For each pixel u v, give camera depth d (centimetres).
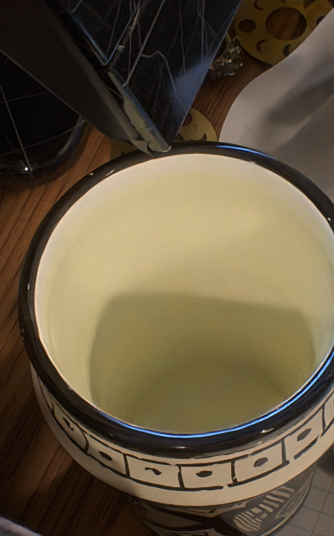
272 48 52.6
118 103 35.4
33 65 35.4
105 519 45.6
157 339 43.9
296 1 53.4
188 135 51.3
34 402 47.4
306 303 39.7
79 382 38.9
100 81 35.0
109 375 42.5
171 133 36.5
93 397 40.5
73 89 35.6
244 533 42.9
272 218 38.9
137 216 39.4
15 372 47.9
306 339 40.9
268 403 45.9
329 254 37.1
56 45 34.2
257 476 36.4
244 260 40.6
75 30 33.3
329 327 38.3
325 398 35.4
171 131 36.4
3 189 50.9
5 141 49.8
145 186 38.4
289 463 36.6
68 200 37.2
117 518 45.6
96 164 51.1
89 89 35.3
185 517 40.7
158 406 46.1
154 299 42.3
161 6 35.5
